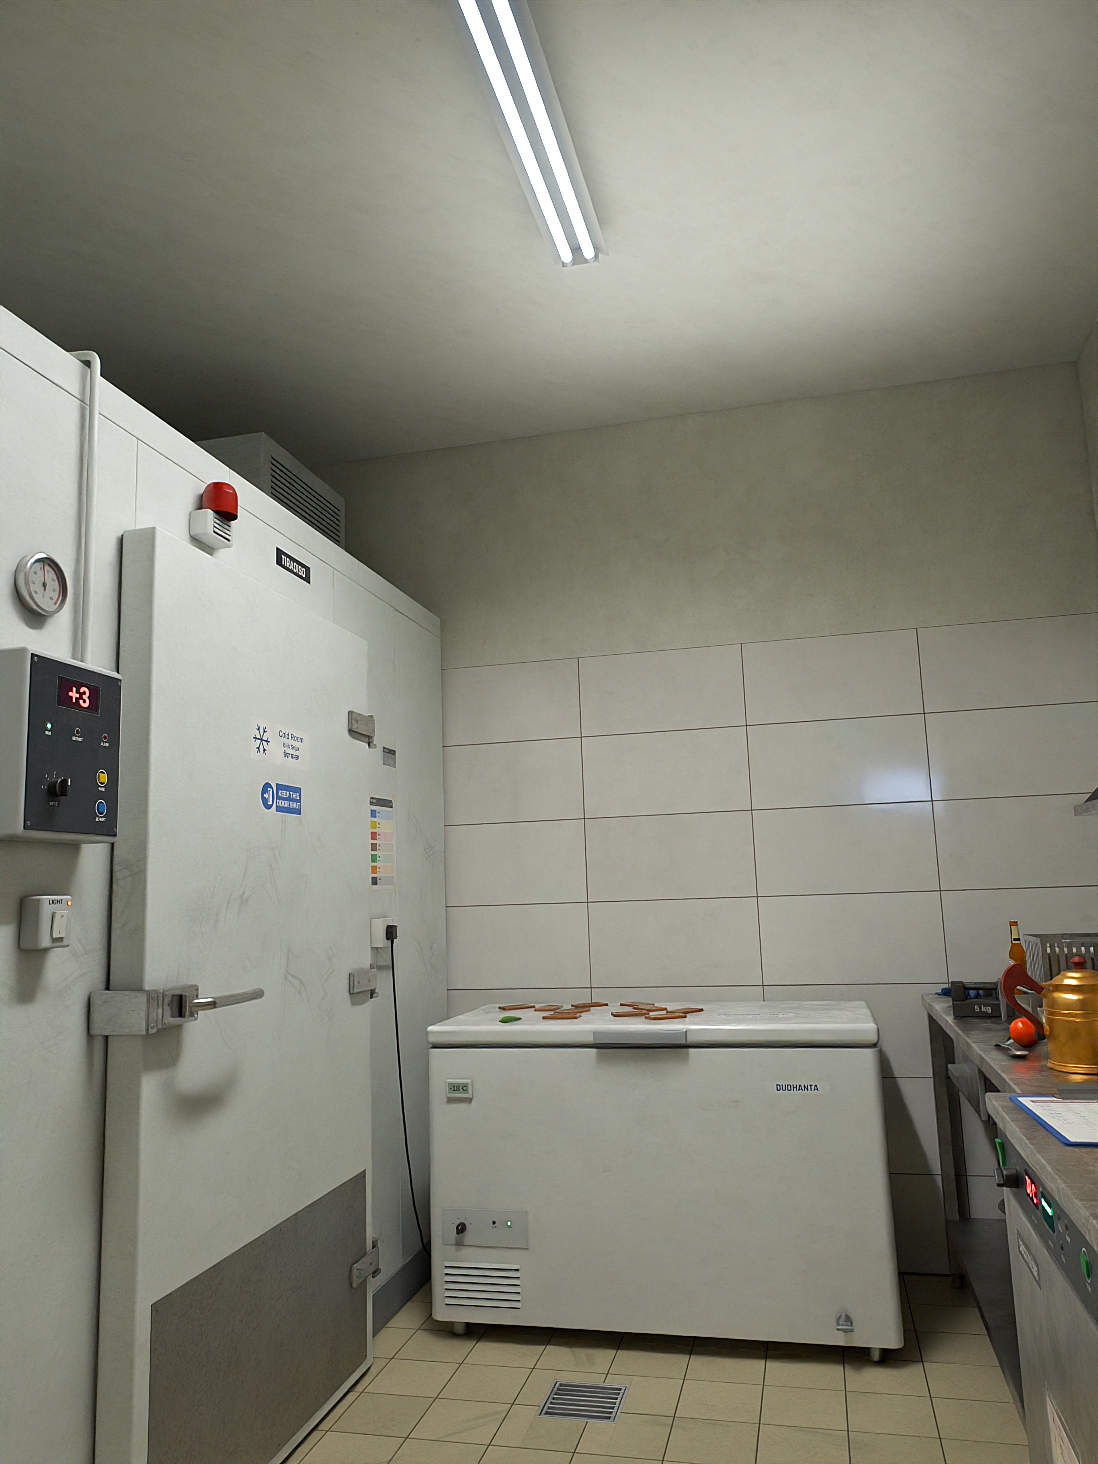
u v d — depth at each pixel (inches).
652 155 101.55
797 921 143.00
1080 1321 47.10
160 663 83.53
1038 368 145.88
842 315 131.22
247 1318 89.04
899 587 146.10
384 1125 127.56
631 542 156.19
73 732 73.48
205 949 86.87
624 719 152.65
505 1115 120.12
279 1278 94.55
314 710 109.37
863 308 129.80
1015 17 86.89
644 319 130.53
